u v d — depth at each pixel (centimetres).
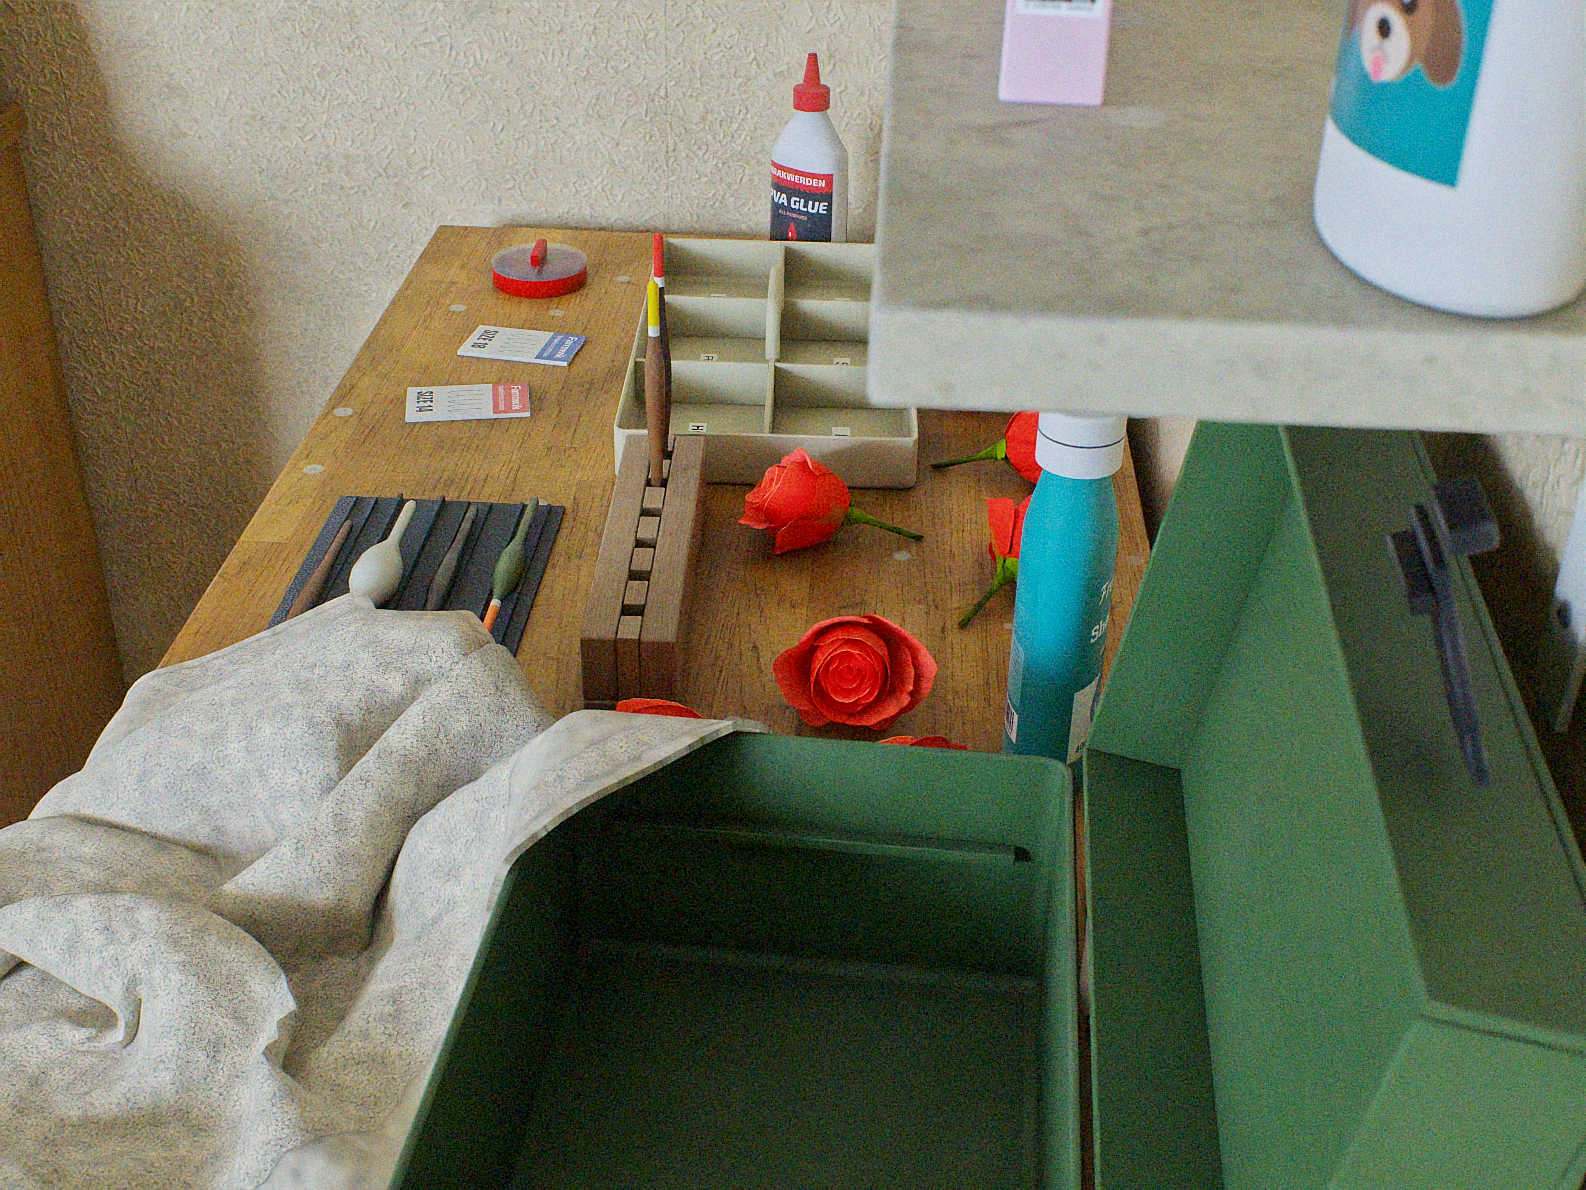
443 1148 61.8
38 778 175.1
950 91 40.2
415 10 158.8
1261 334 29.8
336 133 164.8
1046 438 86.0
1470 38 28.0
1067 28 38.6
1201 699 73.8
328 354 175.8
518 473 123.1
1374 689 43.5
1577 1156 36.0
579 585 111.2
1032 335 30.0
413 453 125.2
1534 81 27.8
